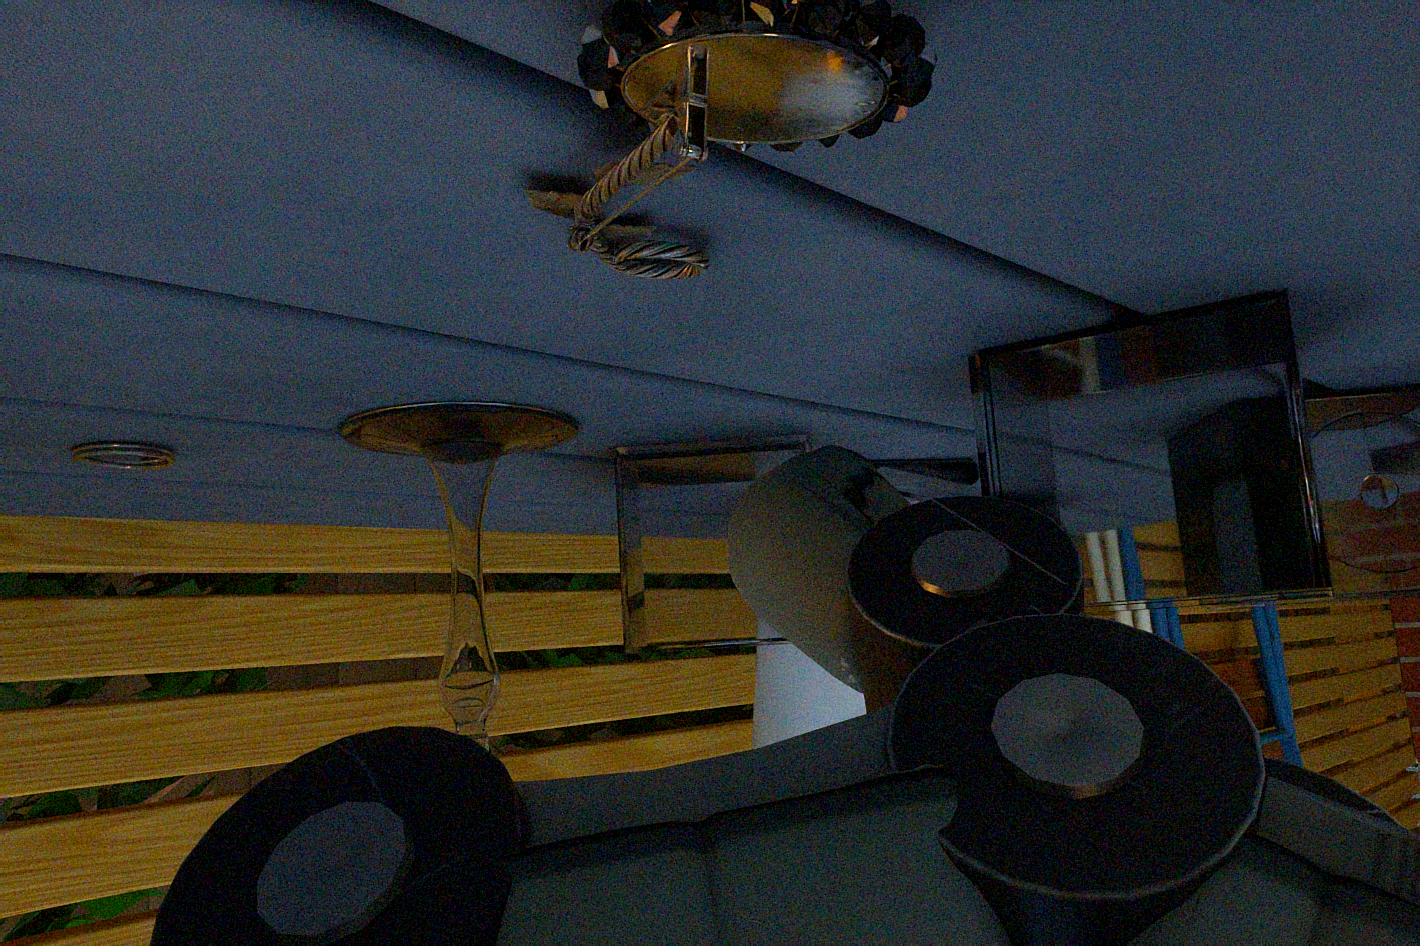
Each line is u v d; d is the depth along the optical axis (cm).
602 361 28.6
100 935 55.9
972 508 7.9
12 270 20.3
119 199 17.4
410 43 14.0
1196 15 14.1
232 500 47.1
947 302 25.5
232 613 62.8
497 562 76.0
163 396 29.5
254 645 63.4
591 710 79.8
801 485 8.6
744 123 14.0
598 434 38.0
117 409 31.3
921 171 18.3
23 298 21.5
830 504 8.3
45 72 13.8
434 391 30.7
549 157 16.9
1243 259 23.9
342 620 67.4
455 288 22.4
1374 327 30.4
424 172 17.1
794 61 12.1
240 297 23.1
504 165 17.1
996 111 16.4
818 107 13.4
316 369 27.8
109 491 43.1
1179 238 22.3
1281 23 14.5
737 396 34.0
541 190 18.0
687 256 19.9
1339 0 14.1
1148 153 18.2
